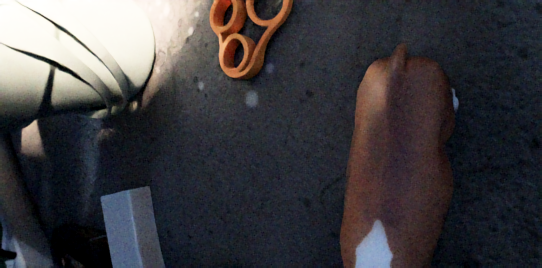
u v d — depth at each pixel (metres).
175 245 0.287
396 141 0.103
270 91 0.217
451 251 0.154
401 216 0.105
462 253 0.151
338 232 0.191
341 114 0.187
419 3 0.159
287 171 0.212
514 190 0.137
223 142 0.246
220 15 0.236
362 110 0.114
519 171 0.136
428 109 0.101
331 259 0.195
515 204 0.137
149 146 0.305
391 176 0.105
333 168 0.192
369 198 0.110
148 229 0.295
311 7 0.196
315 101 0.197
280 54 0.211
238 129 0.236
